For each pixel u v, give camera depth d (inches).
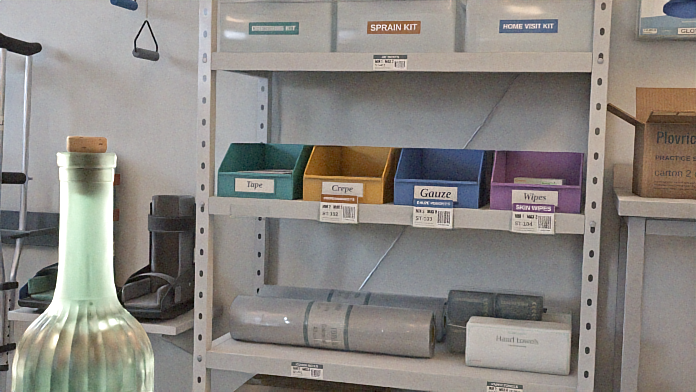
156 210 93.30
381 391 83.53
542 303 80.13
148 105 97.98
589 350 70.63
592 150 69.72
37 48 99.49
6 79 102.69
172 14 96.59
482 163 74.93
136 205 99.07
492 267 88.66
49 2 100.60
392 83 90.38
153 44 97.40
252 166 87.34
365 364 76.56
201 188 79.00
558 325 76.51
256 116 94.60
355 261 92.51
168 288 88.86
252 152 87.17
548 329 74.92
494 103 87.70
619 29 84.16
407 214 74.03
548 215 70.74
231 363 79.15
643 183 69.24
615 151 84.86
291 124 93.58
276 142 94.15
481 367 76.64
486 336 76.19
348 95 91.71
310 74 92.70
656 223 65.63
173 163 97.55
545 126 86.50
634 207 65.09
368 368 75.71
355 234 92.34
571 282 86.65
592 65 69.38
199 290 79.61
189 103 96.63
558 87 85.96
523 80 86.82
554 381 72.87
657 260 84.38
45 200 102.19
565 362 74.55
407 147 84.47
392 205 74.51
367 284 92.29
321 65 75.34
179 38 96.52
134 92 98.36
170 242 96.52
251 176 78.57
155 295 92.36
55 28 100.58
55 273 94.57
